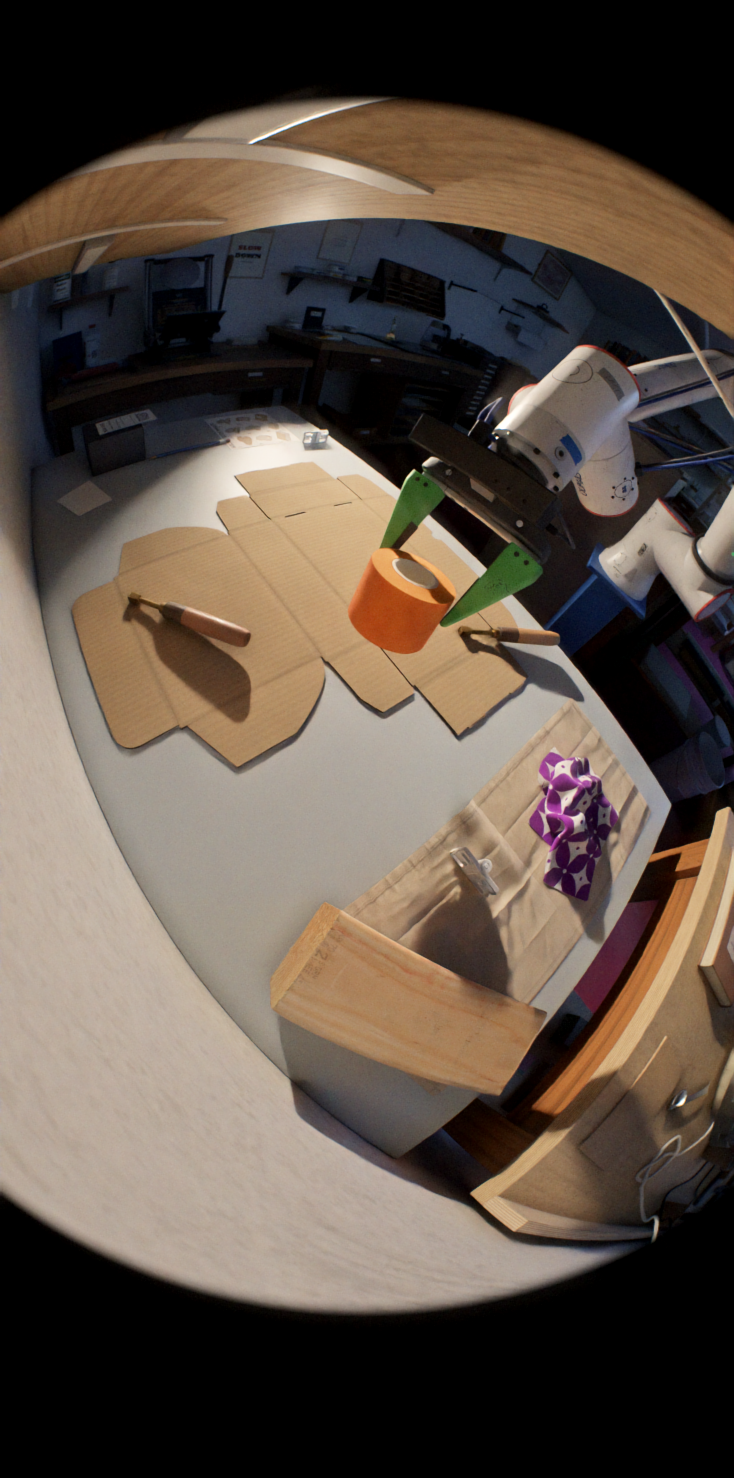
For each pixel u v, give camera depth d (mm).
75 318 650
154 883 270
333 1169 106
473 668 473
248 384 1205
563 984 308
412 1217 73
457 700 441
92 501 449
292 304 1249
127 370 864
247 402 1675
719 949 256
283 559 476
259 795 334
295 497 552
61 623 350
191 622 370
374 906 312
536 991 299
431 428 225
